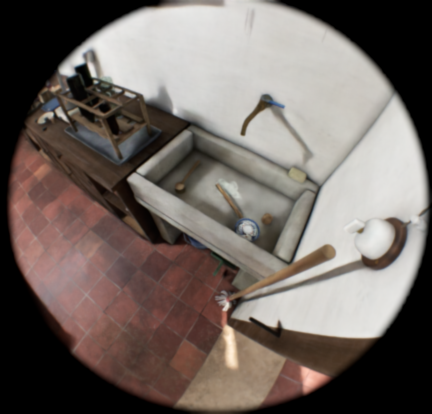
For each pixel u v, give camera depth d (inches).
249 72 27.31
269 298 27.83
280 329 17.86
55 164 63.84
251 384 42.19
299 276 21.64
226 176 41.55
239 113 34.00
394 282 7.98
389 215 11.34
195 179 40.42
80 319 46.63
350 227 10.83
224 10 21.75
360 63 18.48
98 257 56.67
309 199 33.34
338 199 23.01
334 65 20.56
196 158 43.75
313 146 30.74
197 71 31.81
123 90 31.41
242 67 27.26
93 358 41.57
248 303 39.96
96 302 49.73
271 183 39.22
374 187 15.29
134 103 45.19
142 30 30.09
